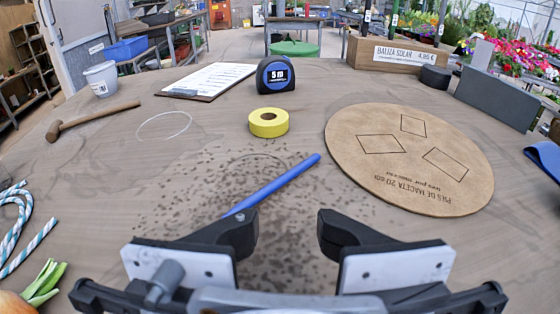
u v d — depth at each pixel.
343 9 5.594
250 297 0.053
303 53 1.899
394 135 0.307
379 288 0.069
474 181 0.230
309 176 0.251
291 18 2.343
